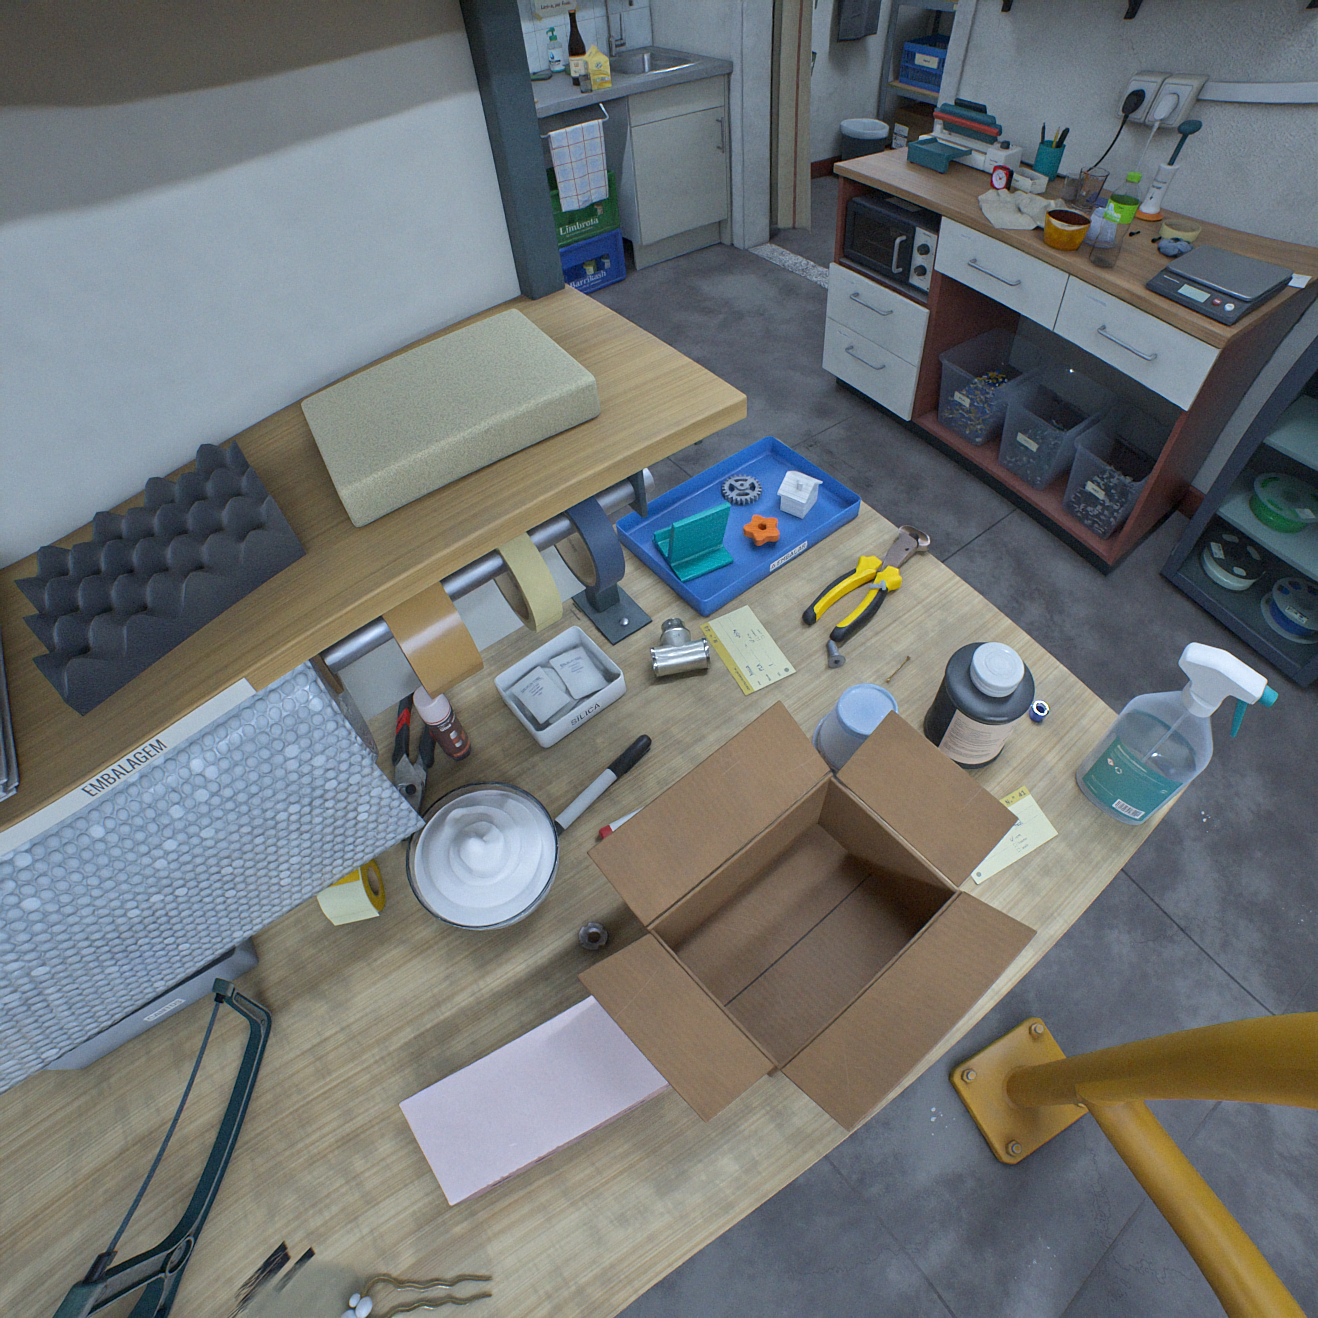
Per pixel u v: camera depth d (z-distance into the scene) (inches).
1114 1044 50.80
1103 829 26.38
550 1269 19.22
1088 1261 42.95
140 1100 22.40
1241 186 60.35
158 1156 18.48
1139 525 72.30
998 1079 49.52
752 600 33.92
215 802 16.77
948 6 120.45
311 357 18.58
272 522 14.63
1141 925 56.13
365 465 15.08
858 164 72.37
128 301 14.53
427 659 20.43
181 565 14.26
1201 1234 32.63
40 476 15.66
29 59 11.86
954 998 18.67
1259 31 55.99
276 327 17.30
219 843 17.35
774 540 35.13
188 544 14.31
